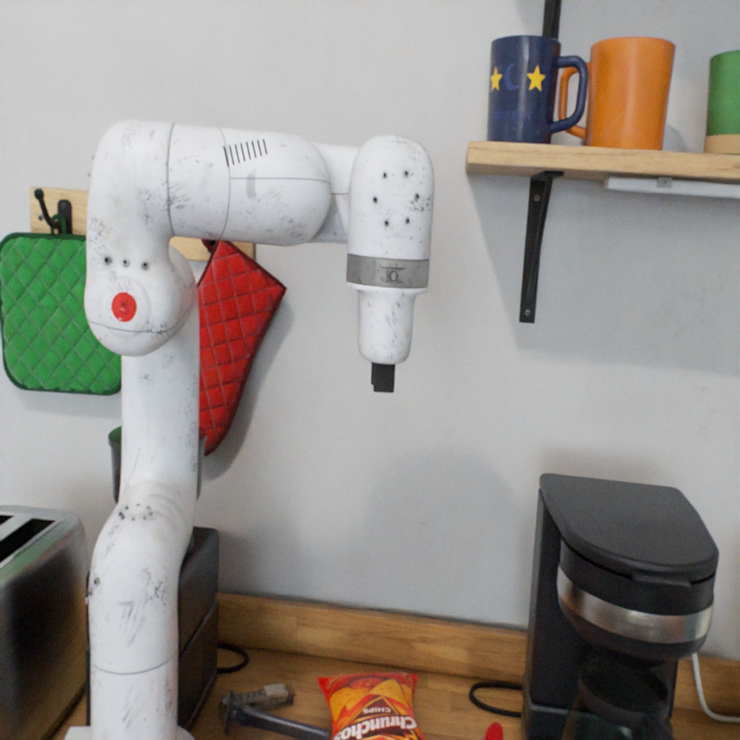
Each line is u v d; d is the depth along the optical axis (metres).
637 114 0.824
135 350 0.628
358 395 1.057
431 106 0.988
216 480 1.100
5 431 1.126
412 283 0.640
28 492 1.136
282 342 1.058
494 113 0.843
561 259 0.998
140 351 0.631
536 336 1.016
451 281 1.018
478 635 1.050
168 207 0.611
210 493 1.104
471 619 1.086
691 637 0.702
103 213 0.606
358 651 1.074
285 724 0.908
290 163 0.609
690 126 0.956
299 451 1.079
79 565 0.937
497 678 1.056
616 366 1.010
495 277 1.011
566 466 1.038
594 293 1.000
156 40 1.017
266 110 1.014
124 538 0.654
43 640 0.857
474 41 0.971
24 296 1.050
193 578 0.875
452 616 1.089
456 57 0.976
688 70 0.947
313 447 1.076
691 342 0.995
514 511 1.055
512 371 1.027
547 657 0.870
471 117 0.985
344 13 0.984
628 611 0.697
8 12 1.034
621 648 0.707
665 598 0.689
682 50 0.945
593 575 0.715
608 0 0.946
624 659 0.725
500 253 1.006
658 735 0.715
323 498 1.085
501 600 1.077
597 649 0.752
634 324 1.000
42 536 0.900
